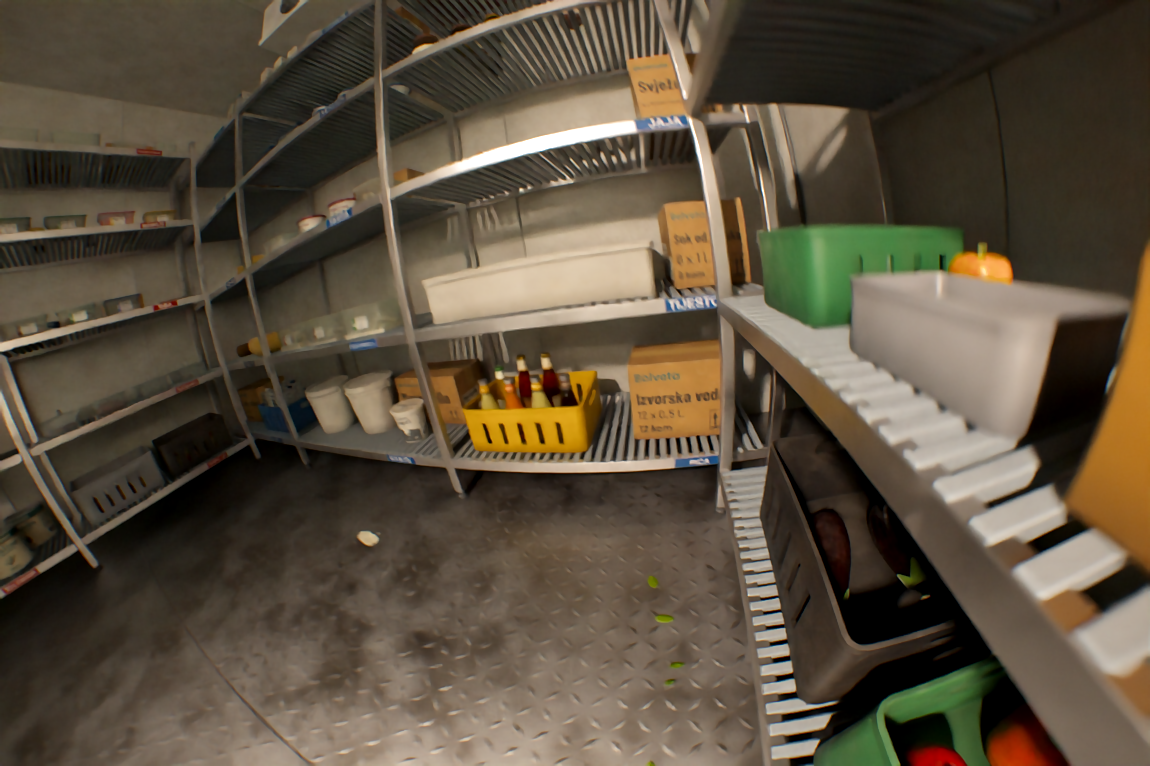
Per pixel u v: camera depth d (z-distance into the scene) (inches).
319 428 51.62
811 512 19.54
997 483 2.71
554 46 29.60
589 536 31.23
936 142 12.16
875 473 5.45
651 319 47.65
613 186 43.56
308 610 20.56
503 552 30.24
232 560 24.60
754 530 20.28
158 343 39.78
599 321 49.32
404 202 36.20
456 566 28.44
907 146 15.19
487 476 44.57
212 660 11.95
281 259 42.14
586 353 51.06
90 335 24.32
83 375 23.26
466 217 47.31
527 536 32.34
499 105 42.87
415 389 48.13
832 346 10.89
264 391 57.35
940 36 6.20
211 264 53.28
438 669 16.90
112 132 22.89
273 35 28.66
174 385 37.77
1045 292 3.78
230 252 58.63
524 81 37.45
